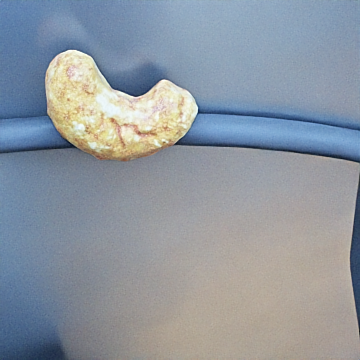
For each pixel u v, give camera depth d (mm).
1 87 166
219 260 203
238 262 204
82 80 154
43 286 197
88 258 195
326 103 182
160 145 163
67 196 183
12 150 167
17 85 166
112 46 165
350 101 183
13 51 162
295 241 204
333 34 173
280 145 178
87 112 156
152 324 211
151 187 186
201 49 169
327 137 181
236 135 175
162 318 210
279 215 198
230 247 201
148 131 161
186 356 220
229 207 194
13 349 207
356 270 106
